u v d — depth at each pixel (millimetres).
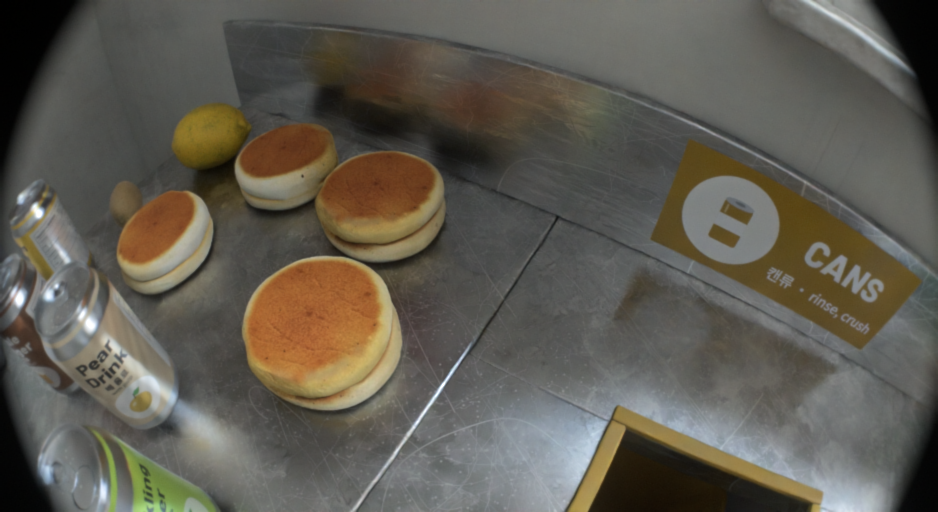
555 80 290
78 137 747
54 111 632
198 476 221
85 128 759
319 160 367
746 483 233
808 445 240
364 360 249
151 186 404
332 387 240
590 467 239
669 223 321
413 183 344
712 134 253
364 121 419
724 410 265
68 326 150
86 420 226
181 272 309
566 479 239
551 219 377
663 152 284
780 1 143
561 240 361
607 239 365
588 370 287
